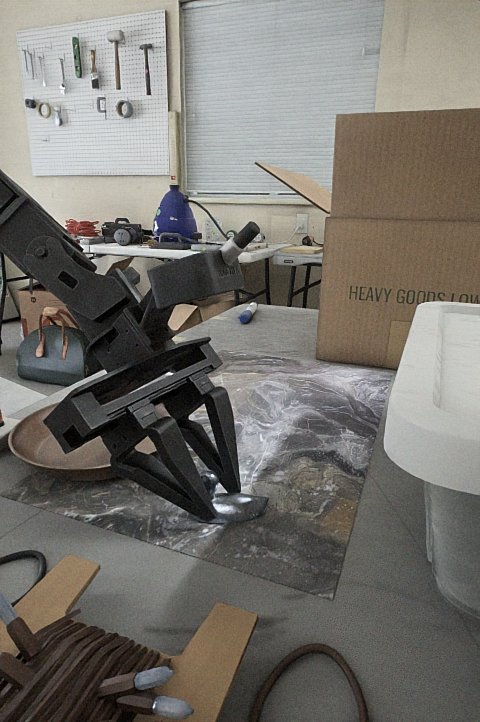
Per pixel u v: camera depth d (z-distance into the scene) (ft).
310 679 0.721
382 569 0.944
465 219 1.843
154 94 9.598
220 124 9.489
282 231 9.525
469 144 1.736
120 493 1.171
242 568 0.936
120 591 0.878
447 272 1.920
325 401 1.752
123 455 0.996
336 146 1.891
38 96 10.619
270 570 0.932
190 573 0.924
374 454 1.386
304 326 2.863
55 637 0.662
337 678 0.724
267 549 0.989
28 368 8.327
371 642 0.785
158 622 0.814
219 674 0.648
